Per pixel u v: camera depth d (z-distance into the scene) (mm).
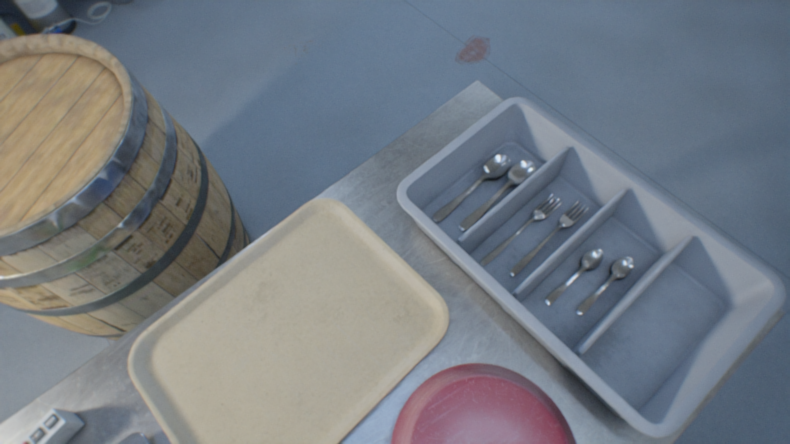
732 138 1964
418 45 2325
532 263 828
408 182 807
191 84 2298
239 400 751
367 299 814
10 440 750
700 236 740
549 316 783
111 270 1139
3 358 1725
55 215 961
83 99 1132
